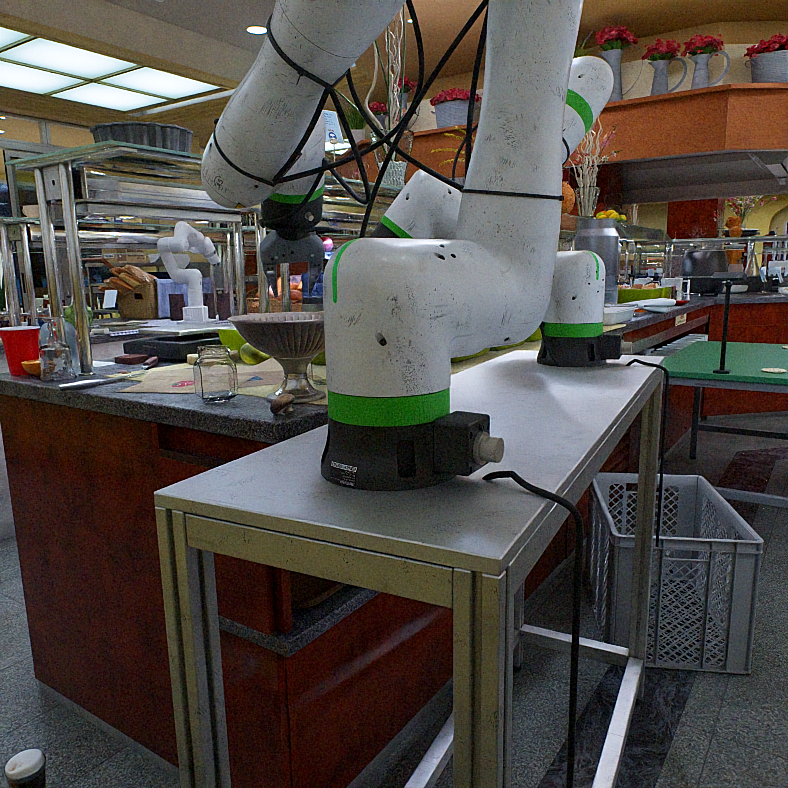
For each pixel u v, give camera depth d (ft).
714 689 5.937
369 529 1.869
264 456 2.622
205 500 2.130
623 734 4.734
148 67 19.797
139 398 4.415
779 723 5.485
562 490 2.258
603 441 2.989
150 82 21.802
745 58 15.065
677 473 12.055
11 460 5.618
